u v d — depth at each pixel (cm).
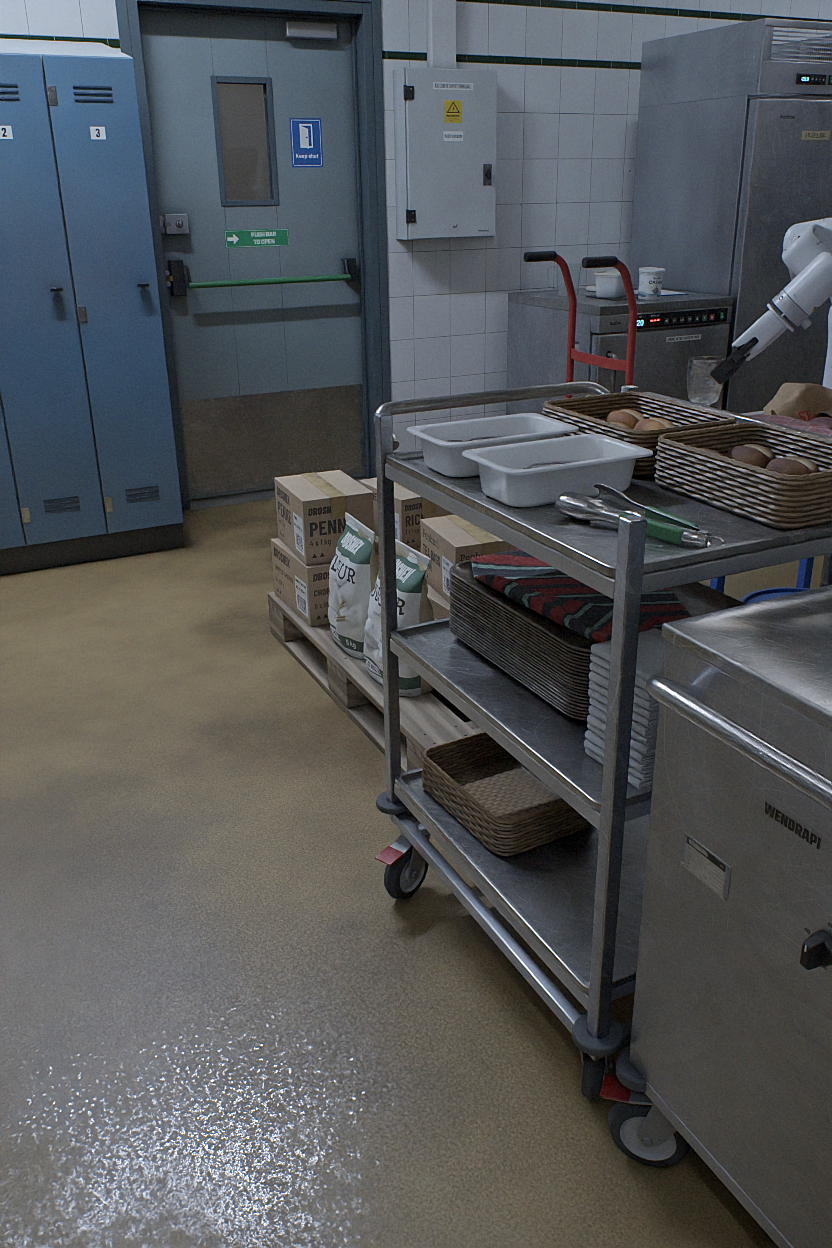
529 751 154.3
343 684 288.3
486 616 179.8
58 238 366.2
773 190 460.5
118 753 272.5
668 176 498.0
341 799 250.4
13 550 400.3
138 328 388.9
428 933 204.9
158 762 267.9
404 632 196.6
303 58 446.3
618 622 127.1
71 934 206.1
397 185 470.3
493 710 167.8
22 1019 185.0
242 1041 179.5
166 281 449.3
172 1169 156.2
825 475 141.1
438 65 457.1
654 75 493.8
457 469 169.8
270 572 400.2
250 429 492.8
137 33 405.4
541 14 475.6
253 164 622.4
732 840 119.9
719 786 120.2
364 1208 149.8
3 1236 146.5
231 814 245.0
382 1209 149.6
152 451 407.1
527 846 185.3
